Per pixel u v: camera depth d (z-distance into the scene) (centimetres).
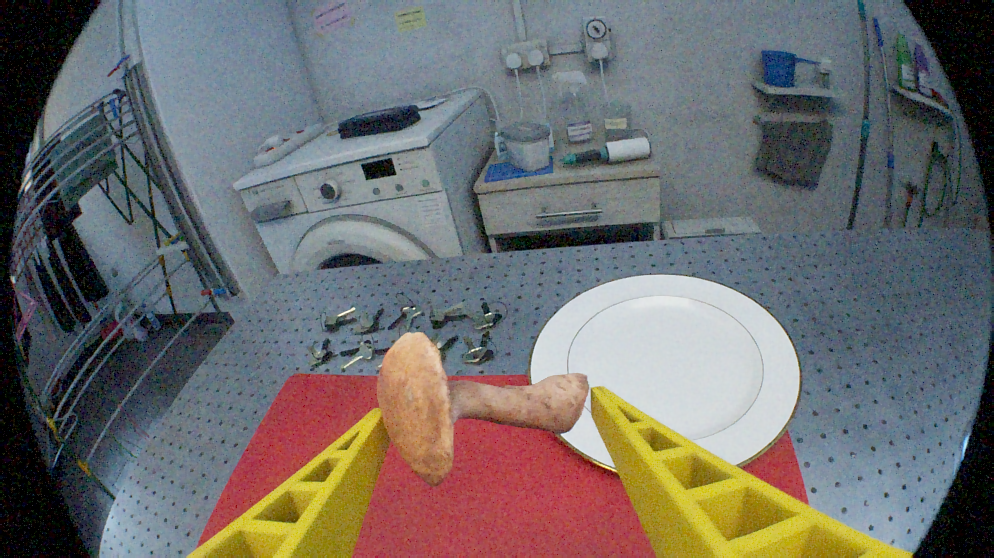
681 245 56.0
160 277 222.8
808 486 25.2
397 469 35.4
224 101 97.1
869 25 83.8
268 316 62.2
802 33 96.9
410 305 55.6
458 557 27.7
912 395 26.8
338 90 137.5
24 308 156.4
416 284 61.0
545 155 102.6
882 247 45.3
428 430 8.5
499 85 129.5
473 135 115.2
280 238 106.9
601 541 26.8
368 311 57.7
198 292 222.5
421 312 54.5
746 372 35.2
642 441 7.8
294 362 51.2
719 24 103.8
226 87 97.1
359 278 66.0
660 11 105.9
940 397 24.4
